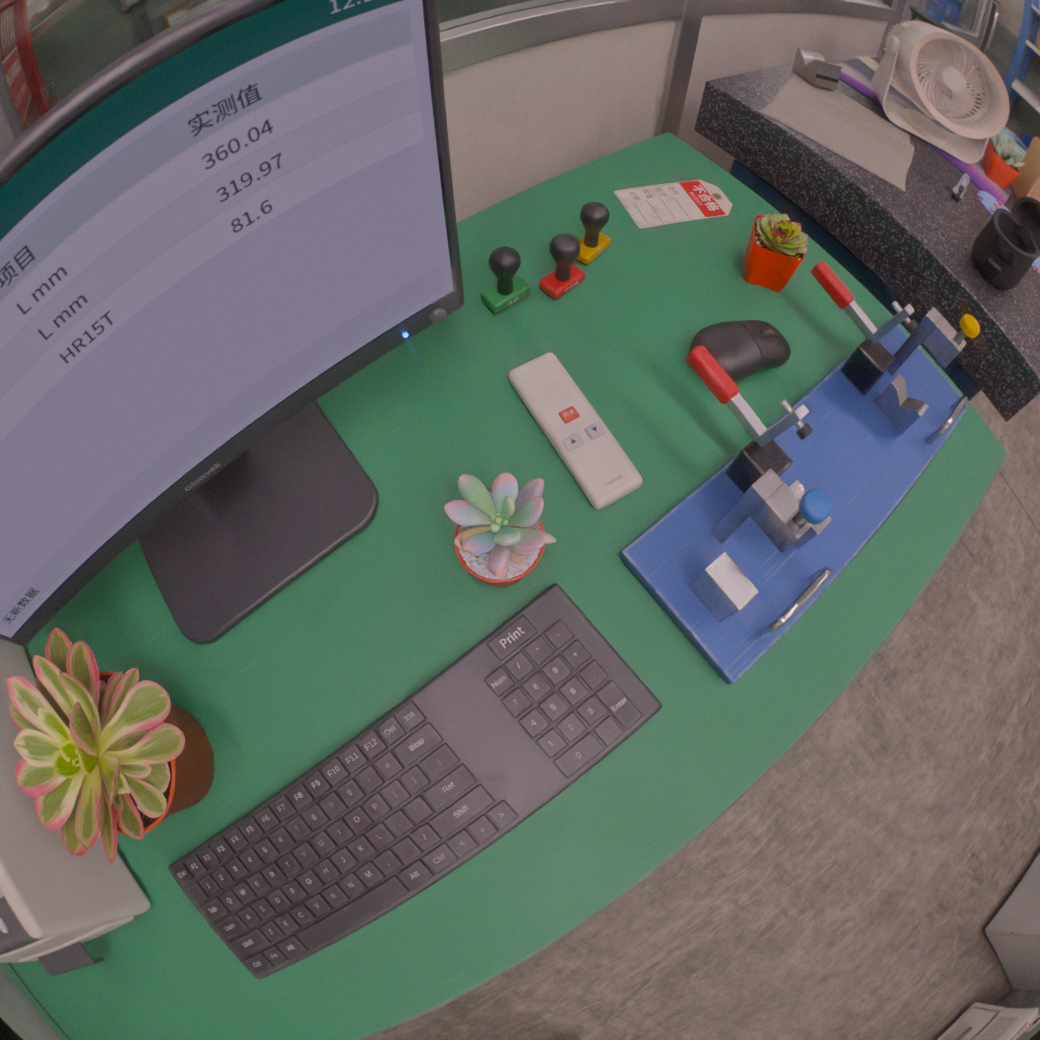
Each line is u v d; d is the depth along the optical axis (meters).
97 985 0.312
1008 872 0.959
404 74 0.257
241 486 0.508
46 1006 0.245
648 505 0.521
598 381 0.563
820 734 1.156
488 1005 0.938
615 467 0.514
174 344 0.305
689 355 0.463
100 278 0.230
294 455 0.519
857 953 0.942
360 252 0.356
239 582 0.478
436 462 0.532
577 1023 0.919
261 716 0.452
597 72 0.687
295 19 0.186
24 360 0.222
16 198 0.151
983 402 1.470
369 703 0.460
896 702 1.173
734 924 1.006
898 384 0.504
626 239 0.630
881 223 0.594
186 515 0.498
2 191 0.140
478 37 0.522
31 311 0.206
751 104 0.637
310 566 0.489
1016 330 0.522
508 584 0.475
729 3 0.641
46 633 0.464
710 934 1.000
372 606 0.488
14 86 0.409
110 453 0.325
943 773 1.102
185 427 0.365
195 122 0.202
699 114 0.714
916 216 0.576
